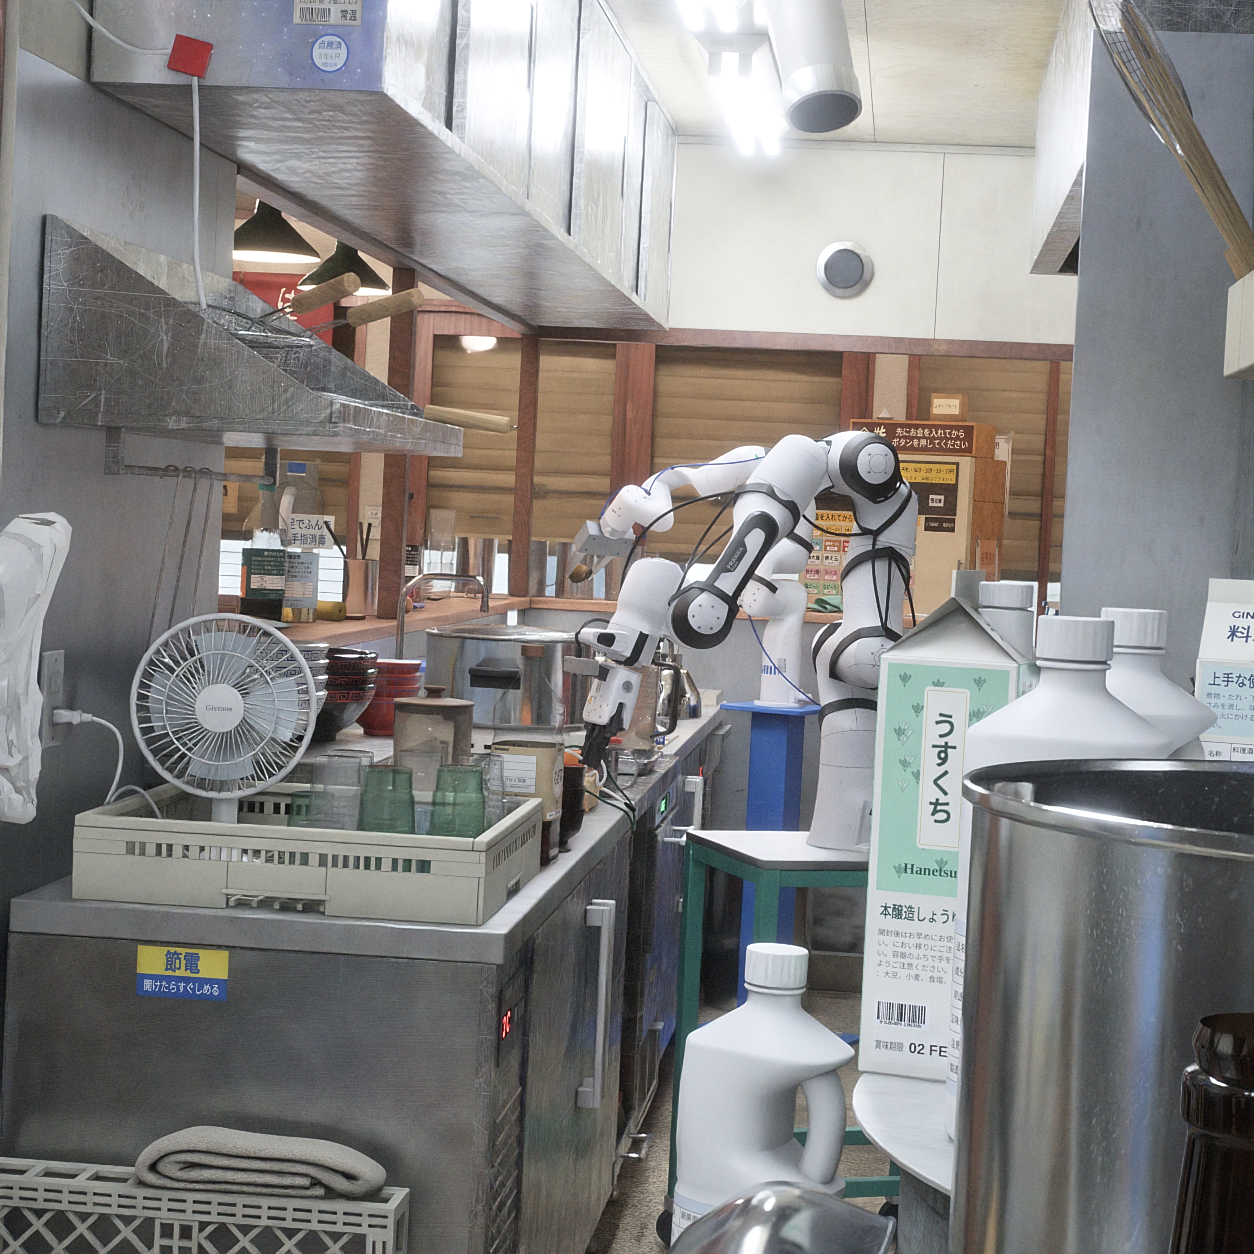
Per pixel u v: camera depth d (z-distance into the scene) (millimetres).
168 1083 3175
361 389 4068
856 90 4209
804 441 4516
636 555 7538
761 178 7382
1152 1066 784
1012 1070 834
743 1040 1727
